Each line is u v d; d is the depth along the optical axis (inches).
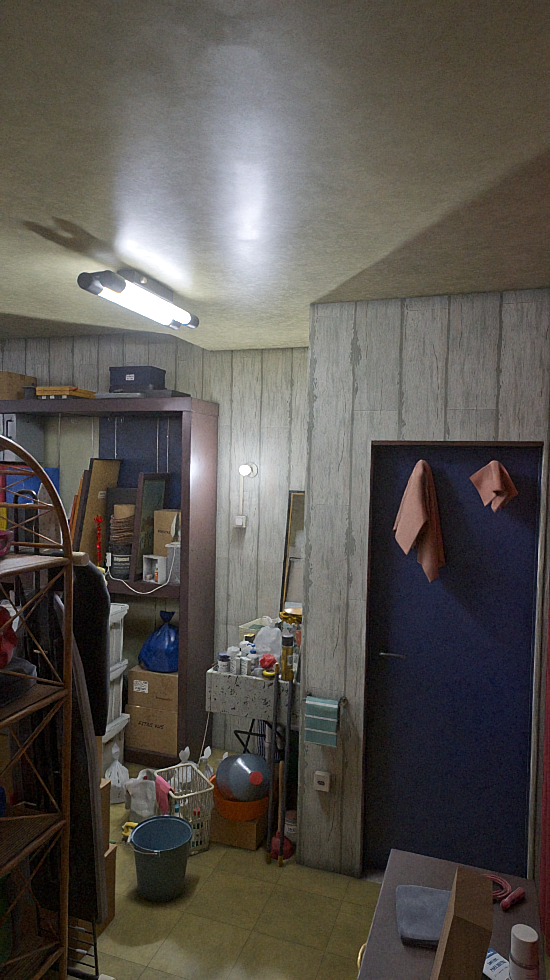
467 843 110.57
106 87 49.61
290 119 53.39
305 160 60.34
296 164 61.16
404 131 54.91
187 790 129.28
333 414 112.12
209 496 156.86
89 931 95.95
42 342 176.90
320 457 113.17
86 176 64.86
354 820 113.53
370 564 113.44
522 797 107.36
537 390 101.22
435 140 56.30
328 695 114.27
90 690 84.50
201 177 64.36
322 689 114.59
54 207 72.91
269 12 41.13
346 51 44.71
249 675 122.60
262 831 124.24
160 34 43.45
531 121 53.10
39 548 79.03
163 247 85.16
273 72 47.20
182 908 105.10
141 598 168.56
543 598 102.02
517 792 107.59
